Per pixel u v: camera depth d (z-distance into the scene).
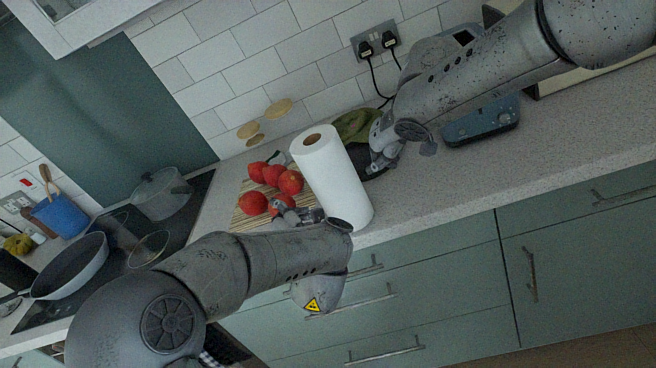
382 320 1.002
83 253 1.210
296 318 0.988
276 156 1.161
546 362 1.189
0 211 1.480
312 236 0.431
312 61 1.115
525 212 0.752
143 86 1.159
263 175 1.017
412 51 0.458
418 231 0.782
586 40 0.241
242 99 1.190
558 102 0.788
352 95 1.187
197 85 1.157
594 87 0.775
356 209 0.718
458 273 0.876
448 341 1.080
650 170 0.688
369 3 1.015
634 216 0.764
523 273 0.880
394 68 1.133
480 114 0.750
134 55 1.097
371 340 1.069
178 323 0.247
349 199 0.699
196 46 1.081
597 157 0.633
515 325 1.030
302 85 1.163
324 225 0.474
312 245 0.420
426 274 0.876
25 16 0.729
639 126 0.646
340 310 0.892
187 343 0.246
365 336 1.054
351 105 1.210
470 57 0.329
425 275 0.879
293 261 0.387
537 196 0.725
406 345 1.091
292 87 1.166
